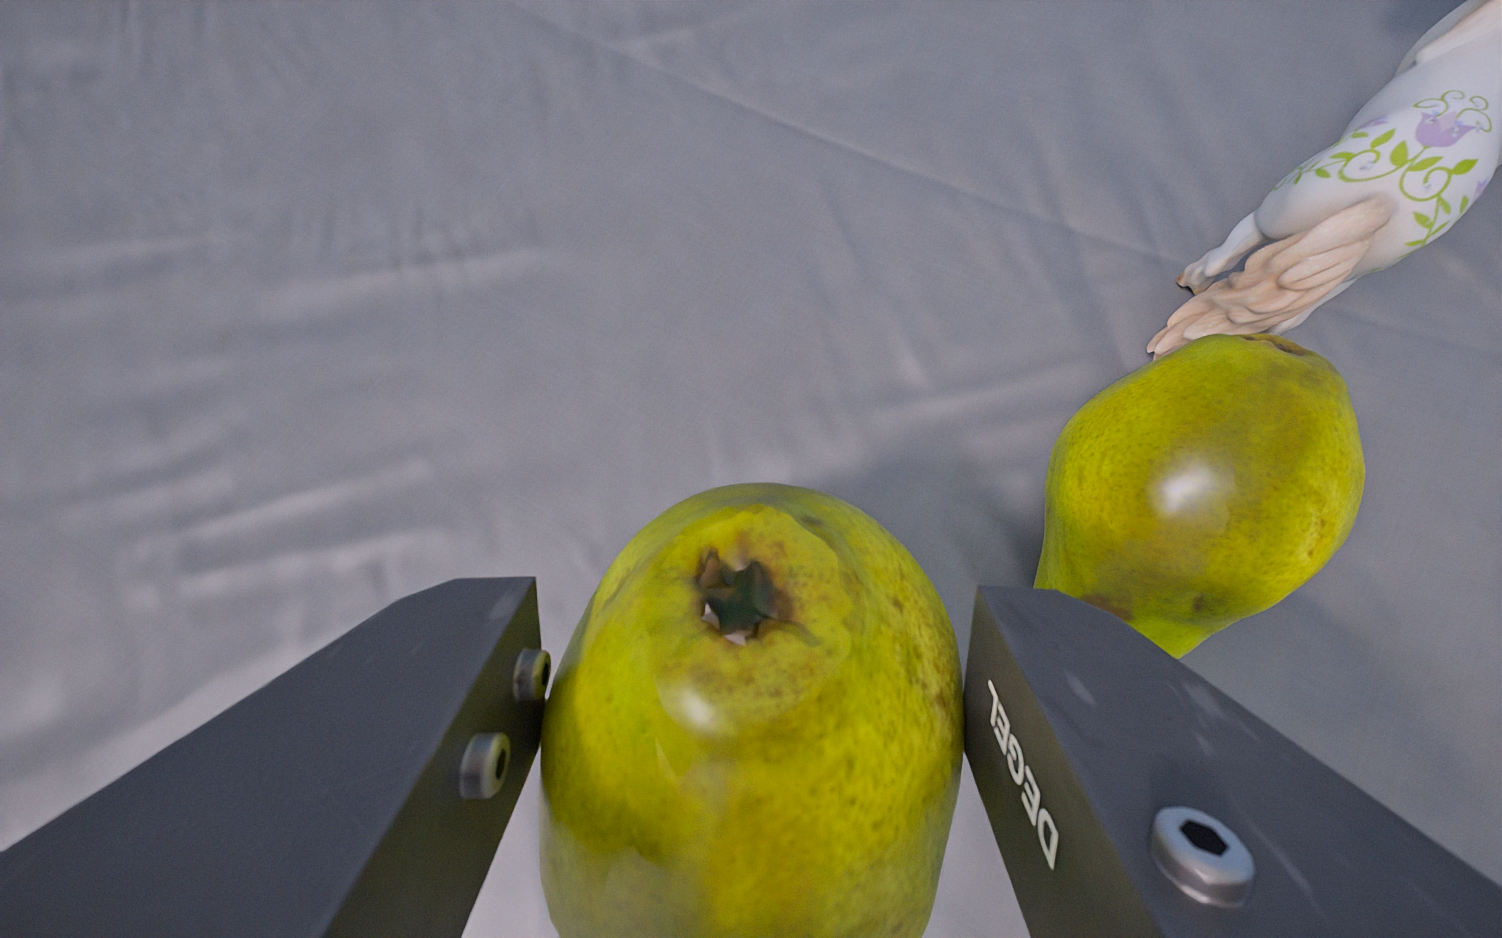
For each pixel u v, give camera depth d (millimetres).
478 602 93
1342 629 212
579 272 278
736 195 284
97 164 310
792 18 312
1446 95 182
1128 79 285
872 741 81
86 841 65
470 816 81
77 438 268
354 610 238
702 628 81
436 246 287
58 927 59
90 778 228
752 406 252
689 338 263
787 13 313
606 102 305
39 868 63
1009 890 197
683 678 76
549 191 292
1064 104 284
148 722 232
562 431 254
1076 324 252
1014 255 263
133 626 243
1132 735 75
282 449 261
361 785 68
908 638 92
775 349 259
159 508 256
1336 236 174
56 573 251
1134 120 278
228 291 286
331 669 82
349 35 327
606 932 80
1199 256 256
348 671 82
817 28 309
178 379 274
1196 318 208
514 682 92
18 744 233
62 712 235
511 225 288
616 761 79
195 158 308
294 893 59
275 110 315
